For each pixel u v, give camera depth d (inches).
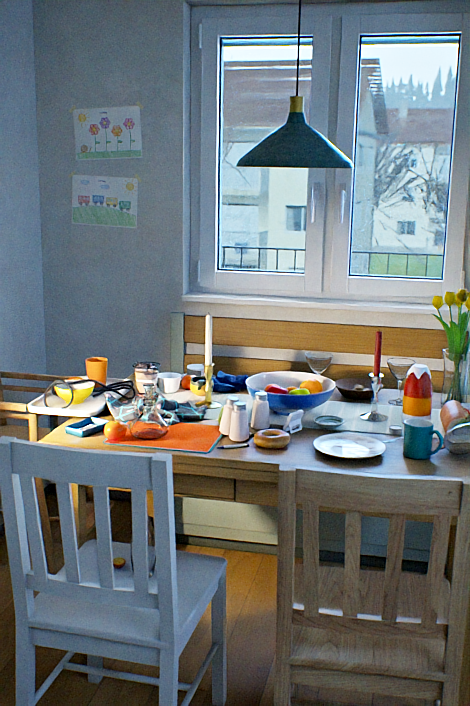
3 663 101.20
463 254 131.66
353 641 75.24
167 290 139.74
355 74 128.49
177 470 89.51
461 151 127.58
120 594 74.36
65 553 74.43
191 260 141.73
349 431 97.52
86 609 79.88
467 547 66.38
